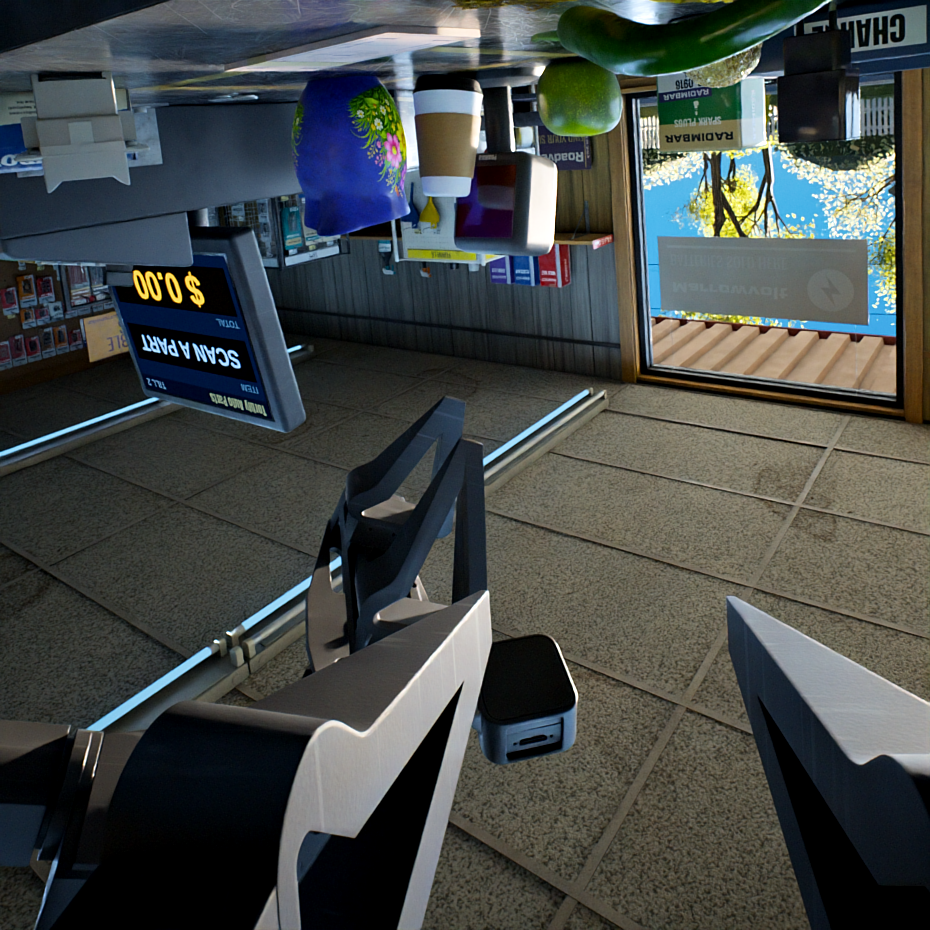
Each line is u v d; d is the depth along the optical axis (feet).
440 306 17.660
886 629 7.435
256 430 14.164
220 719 0.272
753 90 2.401
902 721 0.296
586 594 8.370
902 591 7.982
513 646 1.263
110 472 12.798
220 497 11.573
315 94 2.041
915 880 0.225
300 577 9.206
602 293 15.016
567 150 14.828
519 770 6.170
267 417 3.175
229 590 9.054
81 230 2.405
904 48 1.370
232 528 10.557
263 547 9.978
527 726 1.148
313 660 1.021
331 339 20.183
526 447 11.666
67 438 14.085
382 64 1.822
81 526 11.004
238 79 1.883
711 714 6.563
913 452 11.038
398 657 0.374
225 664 7.514
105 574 9.681
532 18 1.262
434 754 0.383
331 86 2.035
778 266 13.102
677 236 14.121
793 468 10.892
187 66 1.513
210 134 2.699
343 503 1.278
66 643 8.333
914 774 0.225
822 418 12.486
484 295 16.821
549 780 6.053
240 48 1.316
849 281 12.455
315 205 2.089
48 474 12.989
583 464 11.580
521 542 9.547
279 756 0.254
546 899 5.146
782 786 0.354
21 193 2.200
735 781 5.896
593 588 8.468
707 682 6.964
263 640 7.805
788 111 1.321
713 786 5.871
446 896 5.219
